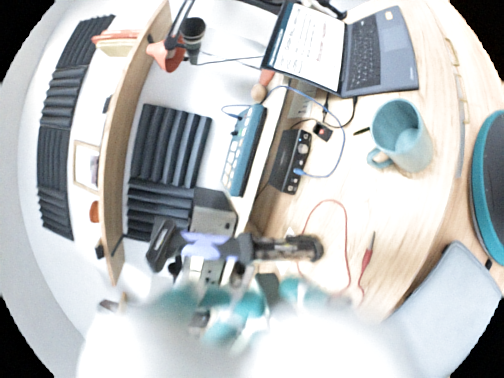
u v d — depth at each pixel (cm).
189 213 49.9
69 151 45.9
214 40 53.5
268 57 33.0
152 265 20.8
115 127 41.3
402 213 20.0
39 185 38.2
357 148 31.2
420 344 14.5
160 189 63.5
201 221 43.3
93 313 70.3
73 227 54.9
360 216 28.2
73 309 62.2
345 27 30.1
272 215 60.1
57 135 38.1
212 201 52.6
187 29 18.7
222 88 62.2
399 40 16.0
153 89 53.6
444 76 9.9
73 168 44.8
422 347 13.0
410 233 17.9
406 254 17.6
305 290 10.5
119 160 51.6
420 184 17.5
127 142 55.3
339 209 33.6
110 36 26.1
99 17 24.3
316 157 43.8
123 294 71.7
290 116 60.5
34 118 27.5
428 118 15.6
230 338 8.3
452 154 11.8
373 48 23.4
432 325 15.0
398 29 14.8
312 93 48.8
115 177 50.9
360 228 27.6
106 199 45.4
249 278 64.3
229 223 45.8
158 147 59.1
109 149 41.3
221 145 69.7
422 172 17.0
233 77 61.9
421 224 16.4
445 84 10.4
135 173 58.9
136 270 73.6
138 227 64.6
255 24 39.4
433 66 11.5
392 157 16.9
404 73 17.7
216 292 8.6
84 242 59.1
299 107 55.4
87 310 67.8
